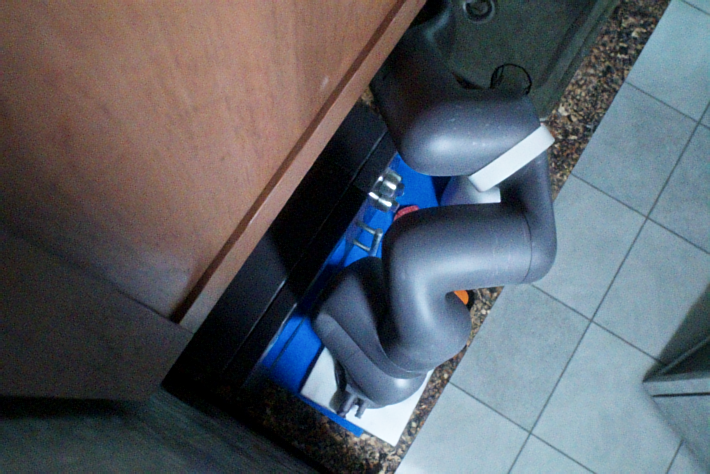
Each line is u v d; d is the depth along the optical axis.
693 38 2.418
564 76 1.350
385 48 0.666
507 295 2.167
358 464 1.161
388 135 1.029
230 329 0.947
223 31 0.345
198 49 0.332
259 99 0.450
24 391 0.354
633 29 1.385
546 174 0.661
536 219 0.659
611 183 2.272
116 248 0.378
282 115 0.515
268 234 0.983
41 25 0.223
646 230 2.236
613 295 2.178
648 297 2.180
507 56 1.550
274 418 1.175
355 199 1.002
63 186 0.291
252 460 0.805
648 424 2.082
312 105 0.575
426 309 0.637
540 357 2.122
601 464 2.049
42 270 0.298
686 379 1.840
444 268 0.633
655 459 2.057
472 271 0.643
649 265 2.206
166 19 0.290
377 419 1.163
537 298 2.167
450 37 0.778
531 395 2.092
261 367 1.007
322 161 1.013
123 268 0.403
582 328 2.149
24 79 0.230
